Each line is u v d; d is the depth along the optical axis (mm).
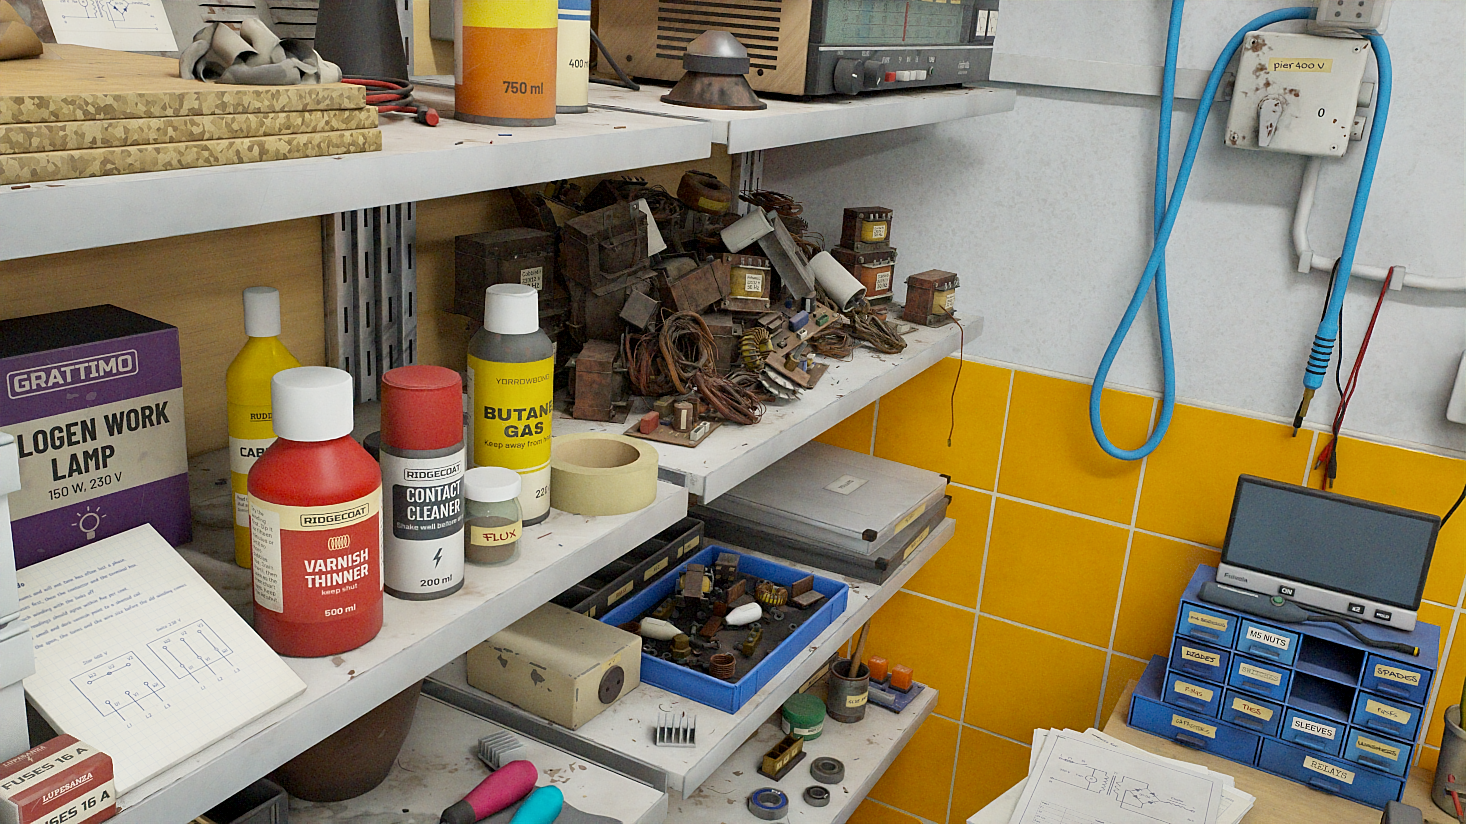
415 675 828
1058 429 1871
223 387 1136
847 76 1257
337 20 911
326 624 793
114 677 702
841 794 1720
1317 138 1560
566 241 1289
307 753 1119
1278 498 1642
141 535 785
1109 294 1795
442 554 877
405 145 756
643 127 947
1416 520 1573
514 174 807
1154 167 1724
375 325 1278
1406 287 1616
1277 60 1560
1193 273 1734
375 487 796
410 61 1230
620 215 1290
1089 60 1731
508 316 964
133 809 650
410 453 847
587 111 1022
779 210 1674
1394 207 1600
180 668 726
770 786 1726
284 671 759
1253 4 1621
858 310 1618
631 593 1586
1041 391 1869
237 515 897
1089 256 1795
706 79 1145
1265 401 1730
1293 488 1634
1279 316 1695
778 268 1470
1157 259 1705
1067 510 1896
